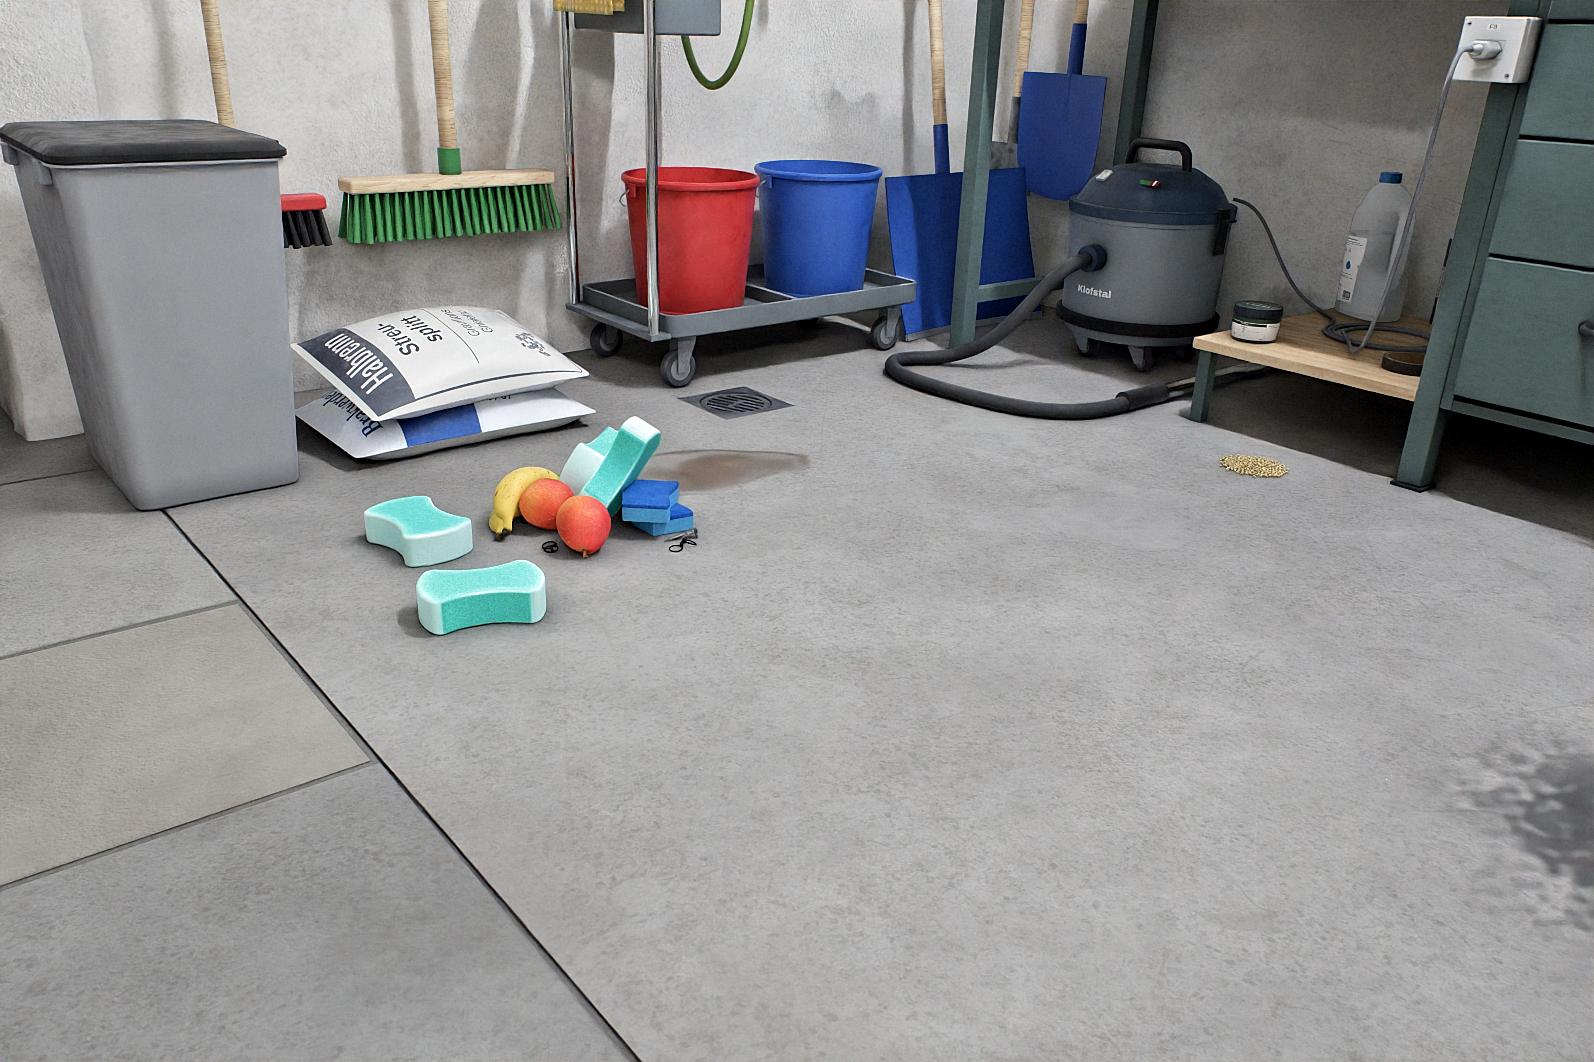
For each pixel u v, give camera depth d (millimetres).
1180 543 1780
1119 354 2788
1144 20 2773
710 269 2435
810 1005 929
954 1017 923
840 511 1855
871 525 1807
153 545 1666
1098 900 1050
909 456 2097
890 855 1097
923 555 1712
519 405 2105
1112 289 2574
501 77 2394
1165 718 1329
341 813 1131
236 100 2124
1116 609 1573
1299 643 1502
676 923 1008
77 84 1923
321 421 2062
